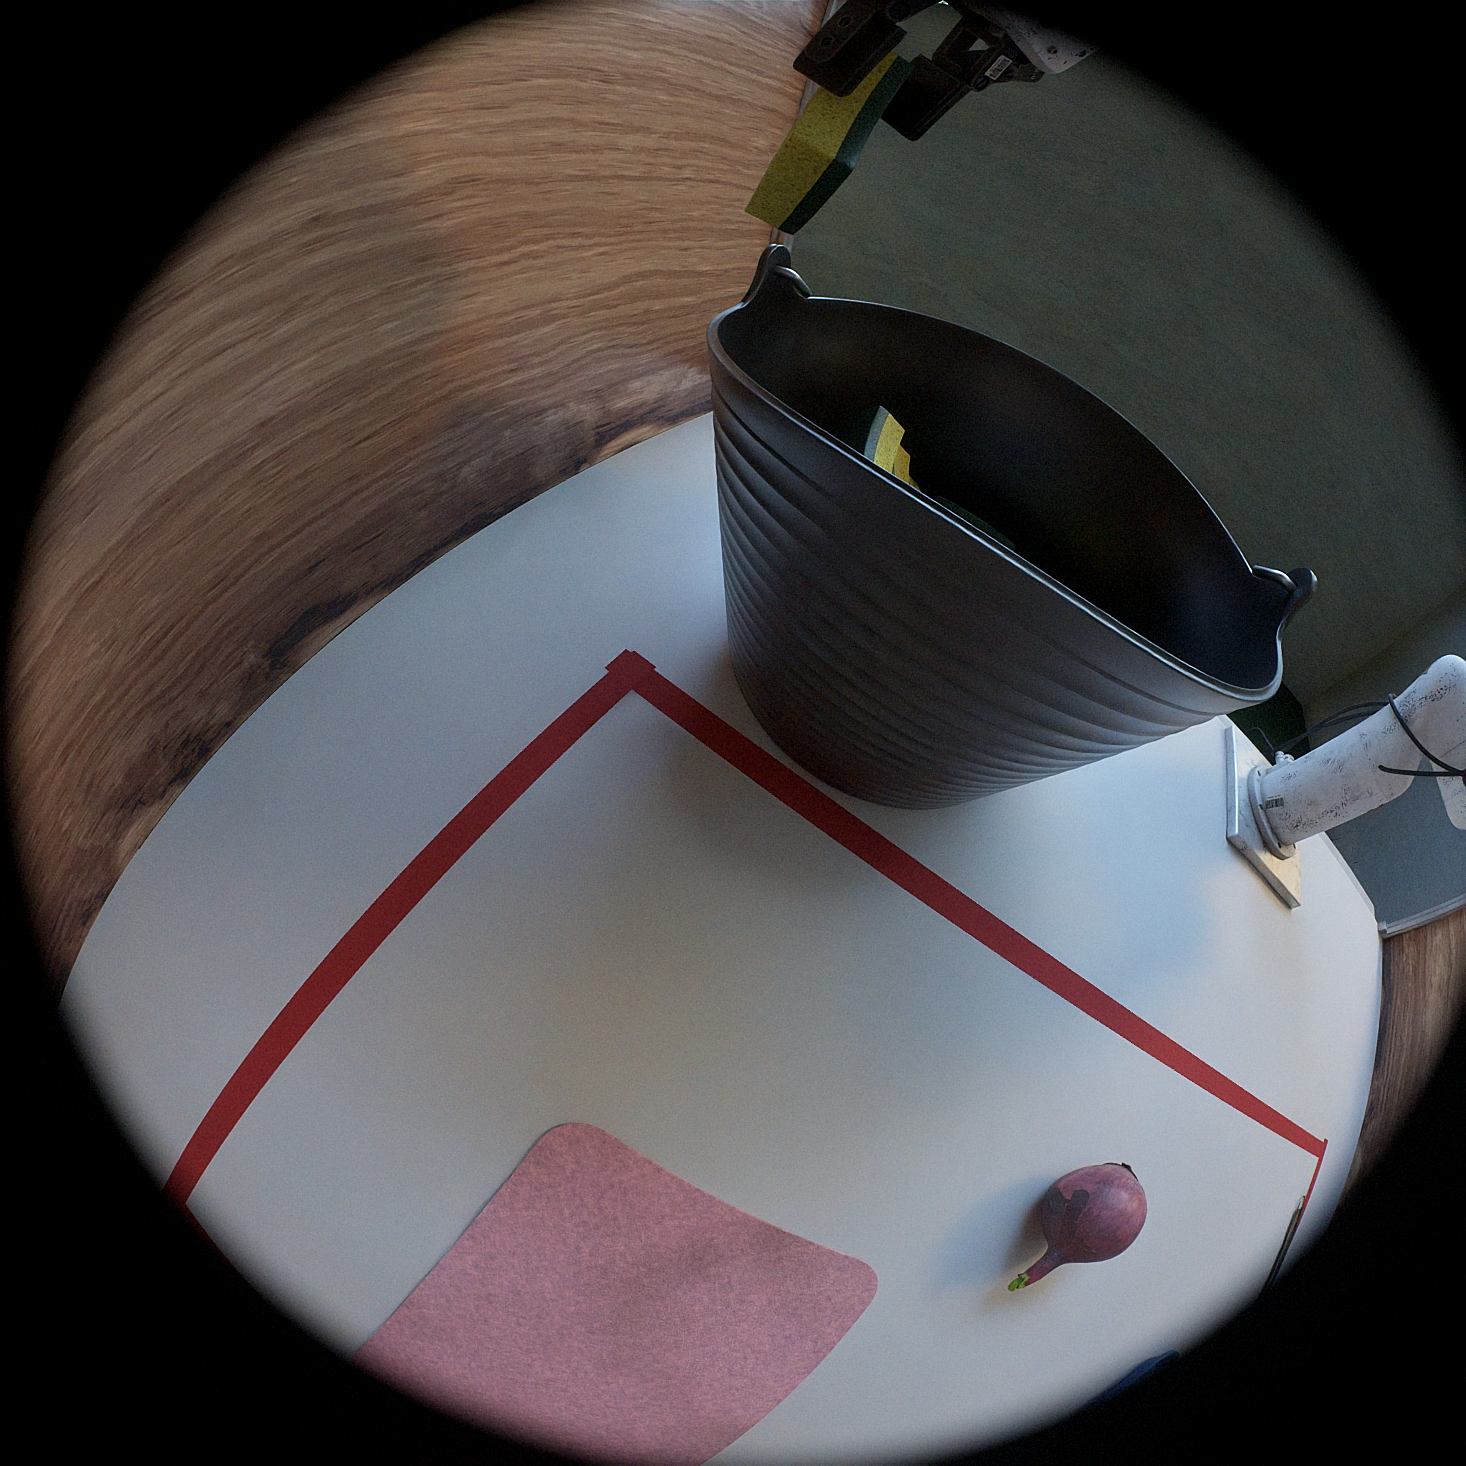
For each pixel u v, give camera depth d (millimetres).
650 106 168
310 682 274
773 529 160
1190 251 1106
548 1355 105
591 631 341
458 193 147
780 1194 189
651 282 322
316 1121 147
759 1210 182
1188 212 940
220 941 174
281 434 171
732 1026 234
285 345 137
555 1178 171
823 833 300
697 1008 236
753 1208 182
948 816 321
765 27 128
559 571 364
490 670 310
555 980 228
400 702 284
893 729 200
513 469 361
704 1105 210
